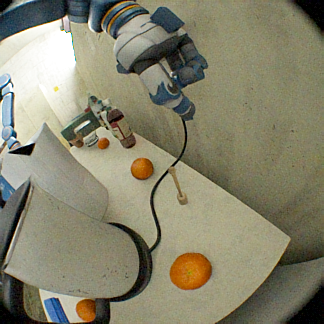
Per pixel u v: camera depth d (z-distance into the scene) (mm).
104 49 391
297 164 101
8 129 237
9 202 50
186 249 169
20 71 912
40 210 69
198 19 92
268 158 157
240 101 153
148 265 149
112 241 134
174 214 230
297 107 70
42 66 1204
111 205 300
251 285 70
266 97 108
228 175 293
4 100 201
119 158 459
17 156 116
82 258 78
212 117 232
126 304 103
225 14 58
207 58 145
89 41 437
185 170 307
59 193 190
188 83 128
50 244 58
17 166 117
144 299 110
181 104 122
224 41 99
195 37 127
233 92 153
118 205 294
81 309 62
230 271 109
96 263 88
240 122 178
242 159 221
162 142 561
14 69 775
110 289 86
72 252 73
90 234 109
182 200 223
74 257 71
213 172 351
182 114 135
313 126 55
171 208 243
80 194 230
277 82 79
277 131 119
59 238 70
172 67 142
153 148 429
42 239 54
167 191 279
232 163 256
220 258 134
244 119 167
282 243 91
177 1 76
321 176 55
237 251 130
